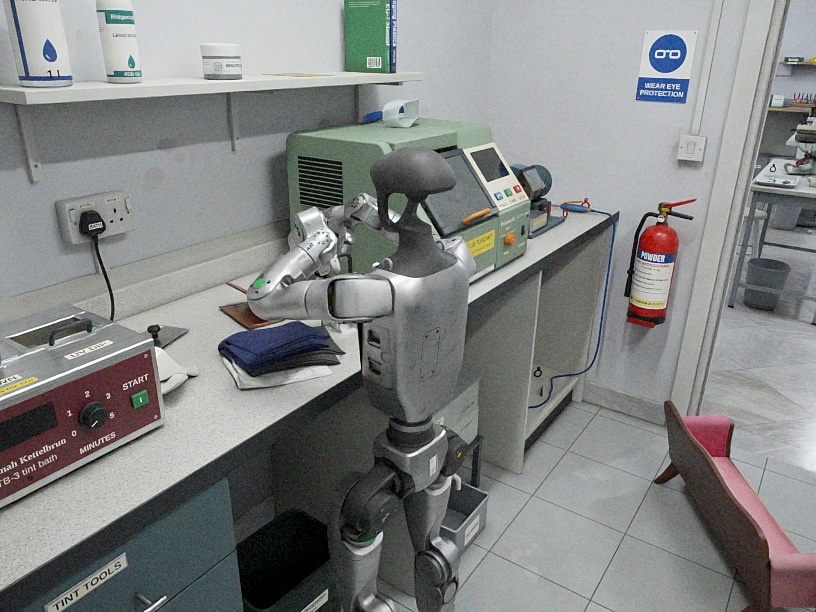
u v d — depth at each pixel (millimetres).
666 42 2234
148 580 953
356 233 1615
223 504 1050
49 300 1333
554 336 2812
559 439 2574
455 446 1332
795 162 4392
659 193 2408
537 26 2476
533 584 1878
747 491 2061
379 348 1097
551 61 2487
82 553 820
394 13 1780
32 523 845
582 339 2738
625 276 2583
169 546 973
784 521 2145
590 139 2494
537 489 2283
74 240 1306
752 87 2116
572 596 1839
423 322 1066
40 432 877
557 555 1987
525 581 1888
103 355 941
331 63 1870
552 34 2453
